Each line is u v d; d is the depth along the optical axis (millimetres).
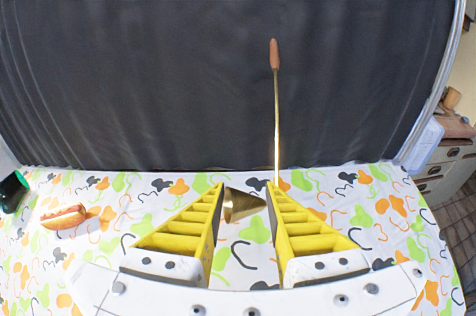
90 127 356
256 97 329
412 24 210
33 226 278
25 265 189
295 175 431
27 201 333
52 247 254
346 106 339
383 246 272
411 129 384
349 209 349
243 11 229
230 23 242
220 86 313
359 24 232
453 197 1045
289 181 419
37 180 404
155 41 254
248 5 223
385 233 292
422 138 441
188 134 380
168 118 360
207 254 82
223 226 340
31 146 387
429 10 176
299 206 111
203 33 254
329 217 341
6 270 147
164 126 376
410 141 381
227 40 260
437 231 257
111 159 427
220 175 439
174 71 289
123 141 387
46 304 147
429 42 225
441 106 556
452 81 534
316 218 96
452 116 491
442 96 575
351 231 310
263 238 318
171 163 444
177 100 327
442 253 213
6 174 598
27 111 302
